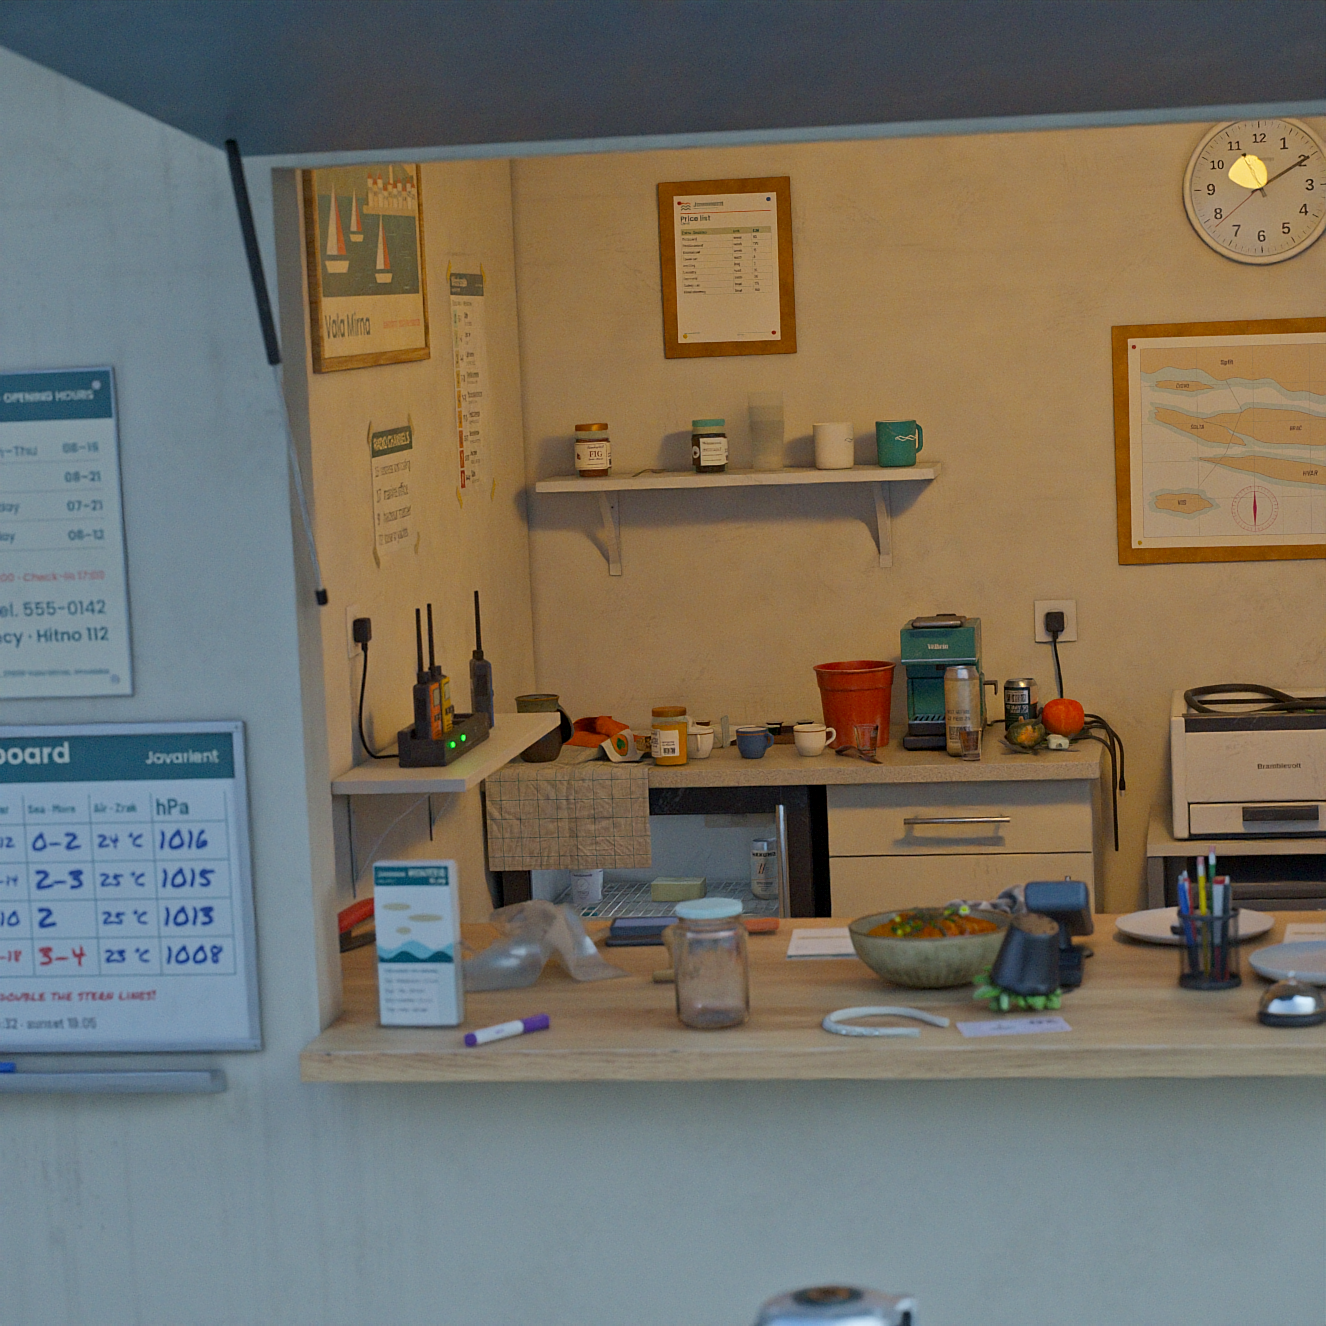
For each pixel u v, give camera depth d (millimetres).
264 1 3171
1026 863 6386
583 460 6840
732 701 6984
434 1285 4364
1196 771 6367
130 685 4331
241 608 4303
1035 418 6819
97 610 4327
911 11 3316
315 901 4347
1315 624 6777
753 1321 4302
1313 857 6628
